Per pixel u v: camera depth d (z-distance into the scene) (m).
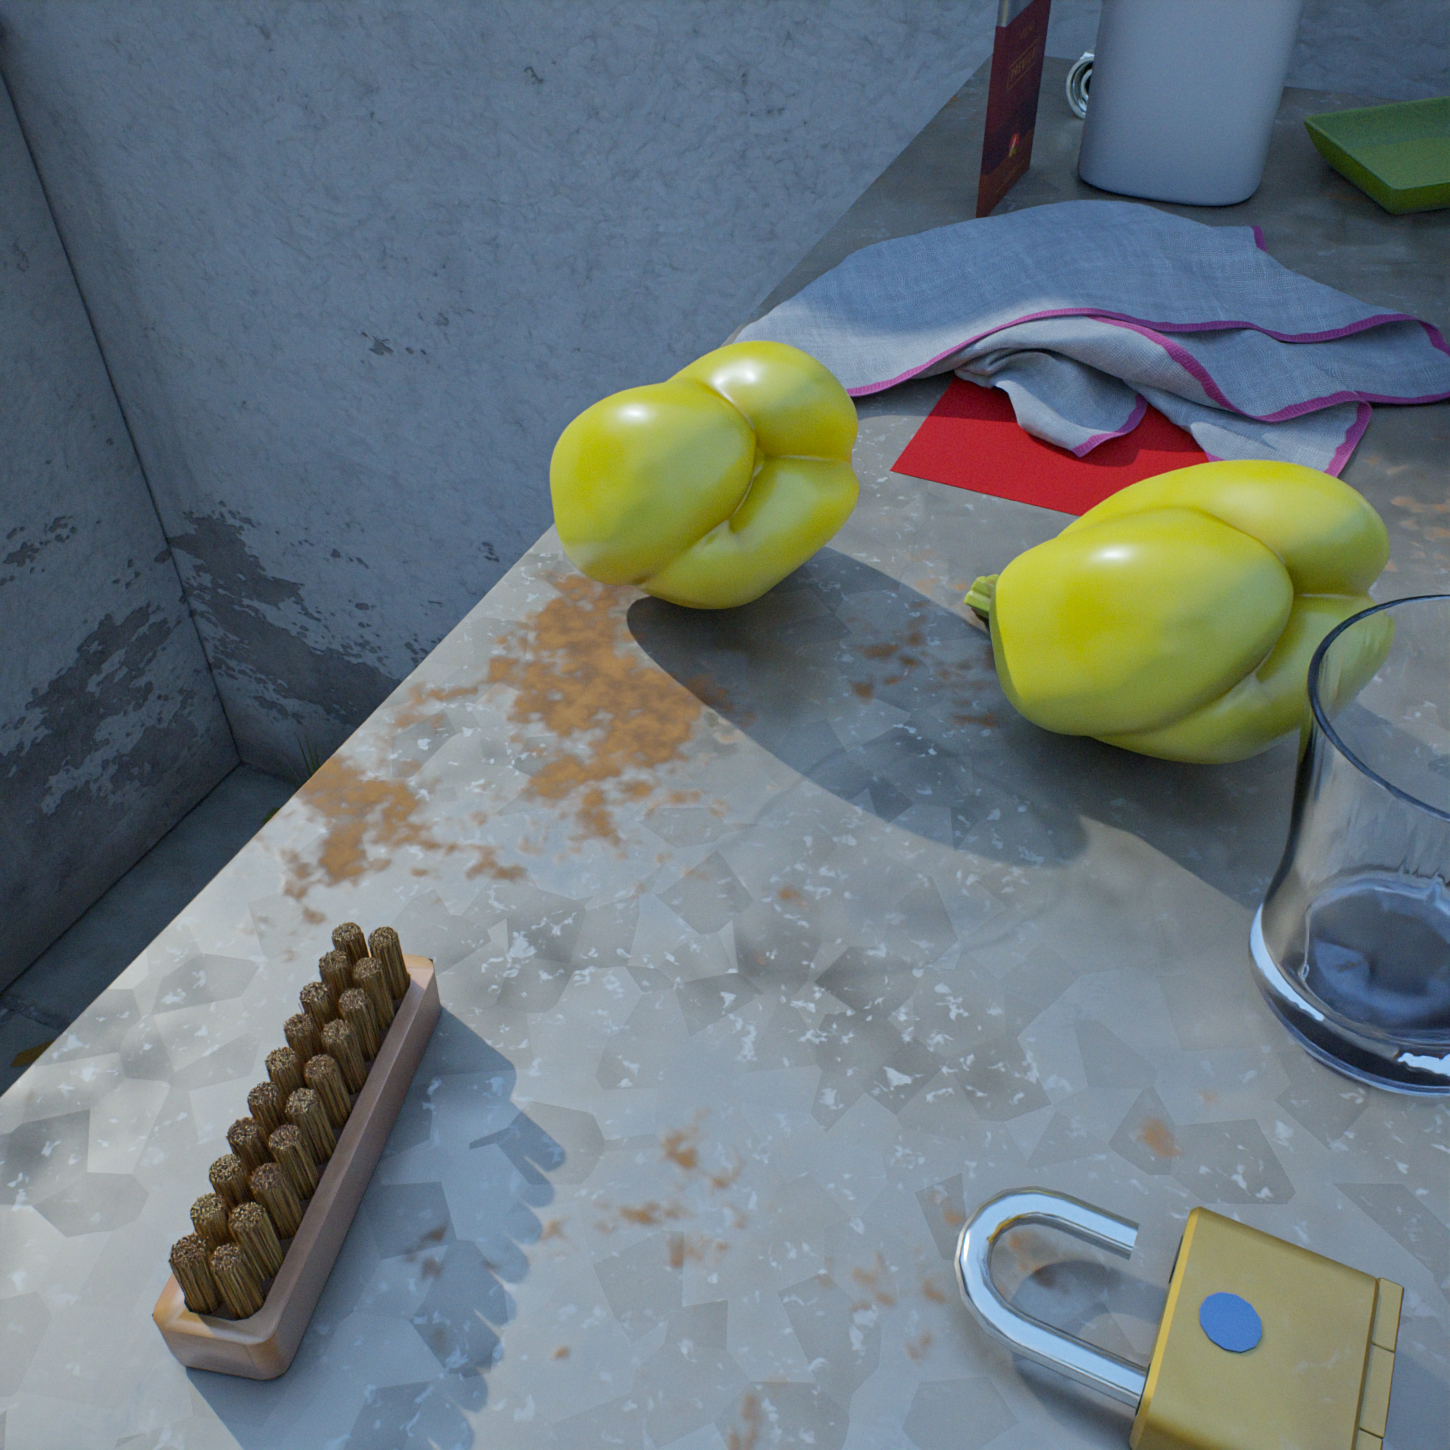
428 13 1.133
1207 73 0.697
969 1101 0.375
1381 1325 0.313
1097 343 0.590
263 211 1.328
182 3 1.229
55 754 1.626
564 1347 0.332
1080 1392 0.324
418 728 0.477
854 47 1.008
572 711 0.482
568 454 0.480
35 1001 1.655
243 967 0.409
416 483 1.460
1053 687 0.428
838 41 1.010
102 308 1.498
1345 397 0.590
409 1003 0.378
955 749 0.466
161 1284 0.345
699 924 0.417
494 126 1.167
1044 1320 0.335
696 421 0.447
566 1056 0.386
